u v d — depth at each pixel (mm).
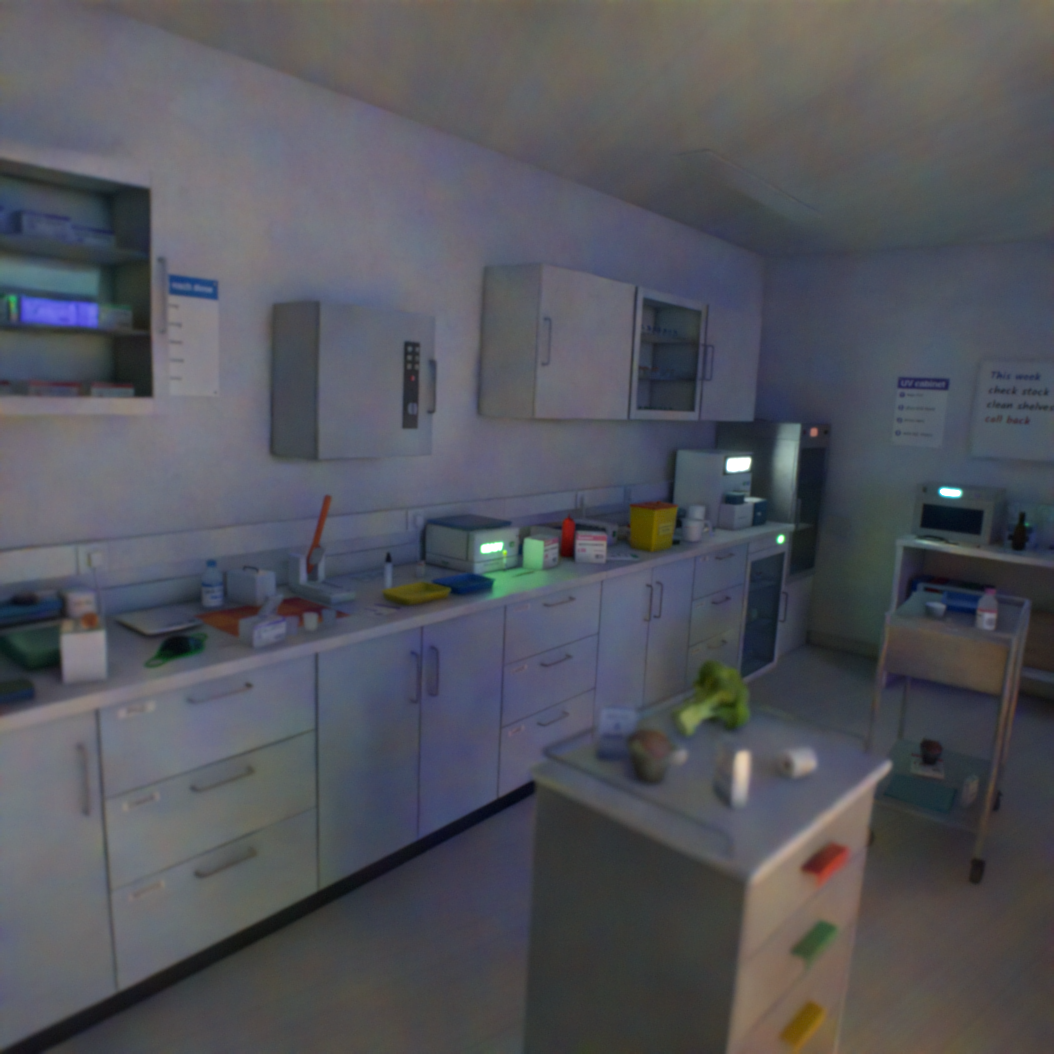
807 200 3865
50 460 2191
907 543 4459
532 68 2450
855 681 4776
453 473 3416
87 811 1772
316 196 2718
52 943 1777
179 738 1960
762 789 1445
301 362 2567
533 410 3282
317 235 2744
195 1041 1919
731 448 5118
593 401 3559
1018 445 4564
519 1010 2086
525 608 2951
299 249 2698
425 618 2534
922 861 2864
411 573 3090
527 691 3032
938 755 3115
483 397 3441
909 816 3188
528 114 2867
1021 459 4561
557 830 1496
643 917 1370
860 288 5053
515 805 3160
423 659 2581
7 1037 1721
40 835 1729
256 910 2207
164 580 2479
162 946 1995
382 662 2447
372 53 2383
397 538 3224
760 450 4995
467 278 3319
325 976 2173
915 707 4388
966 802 2820
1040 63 2175
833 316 5179
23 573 2131
